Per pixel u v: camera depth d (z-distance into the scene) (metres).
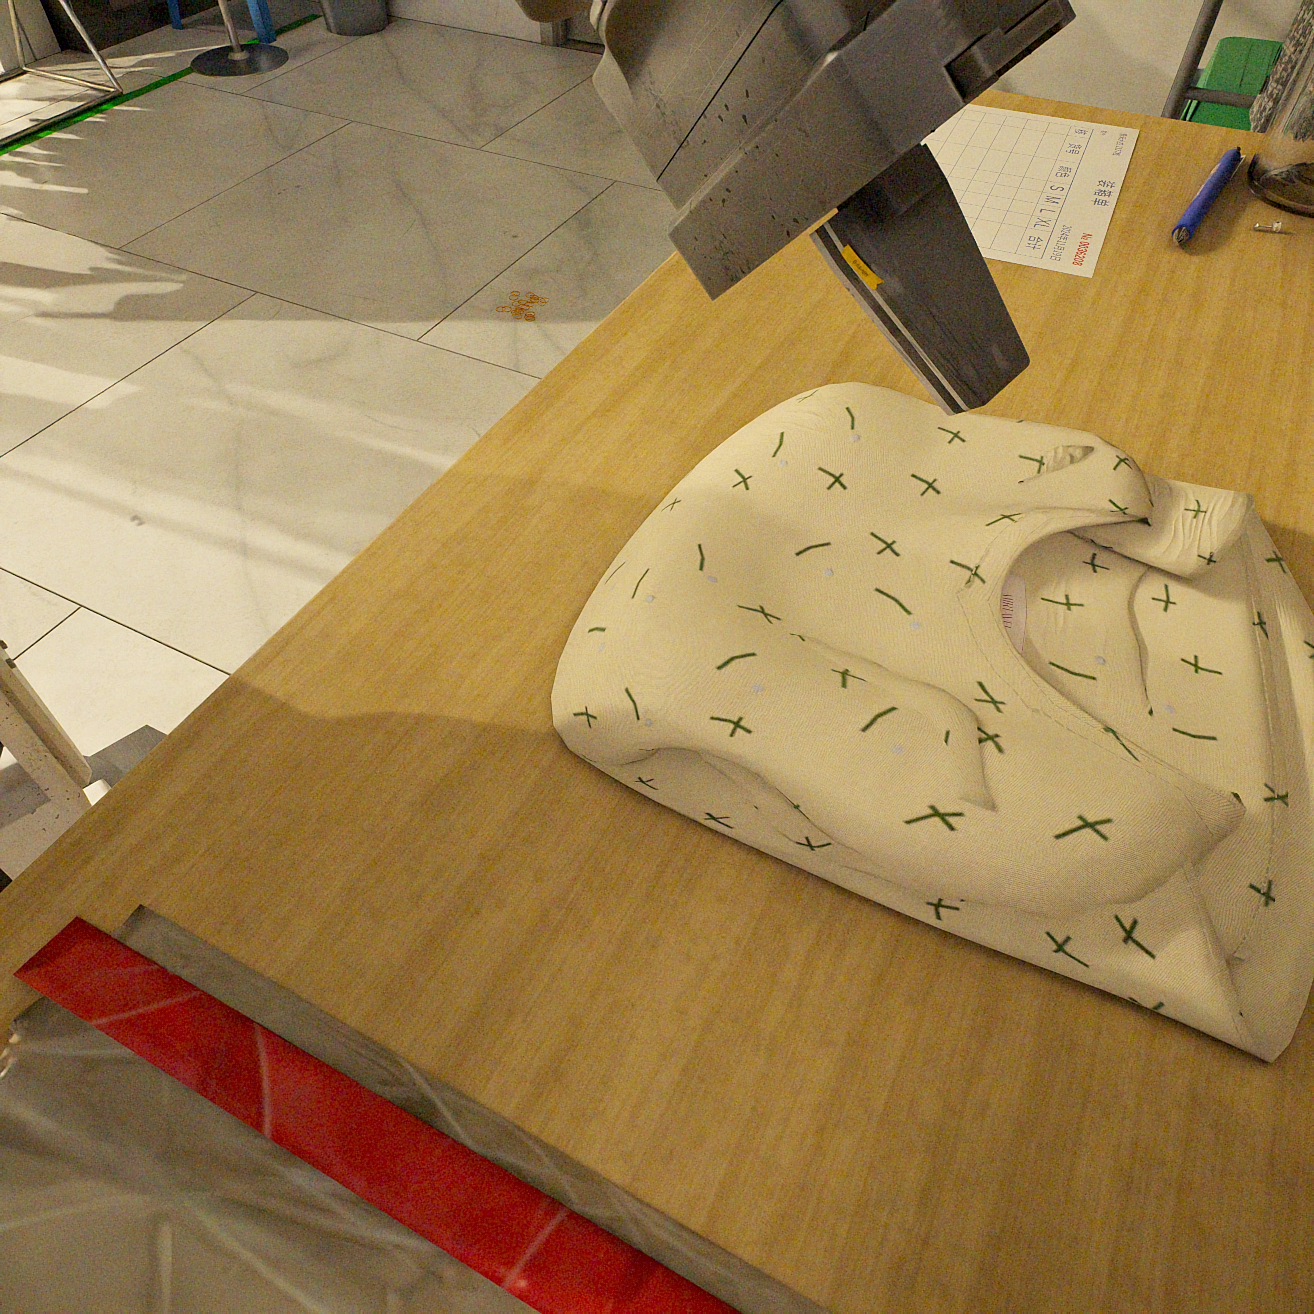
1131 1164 0.229
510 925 0.269
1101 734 0.291
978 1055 0.246
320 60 2.866
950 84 0.180
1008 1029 0.250
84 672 1.313
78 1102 0.239
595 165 2.379
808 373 0.448
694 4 0.203
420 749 0.309
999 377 0.243
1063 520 0.352
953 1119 0.236
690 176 0.245
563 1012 0.253
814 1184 0.227
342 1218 0.223
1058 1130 0.234
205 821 0.292
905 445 0.371
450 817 0.292
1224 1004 0.246
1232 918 0.264
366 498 1.551
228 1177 0.228
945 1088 0.240
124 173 2.356
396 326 1.894
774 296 0.495
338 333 1.877
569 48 2.936
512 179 2.329
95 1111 0.238
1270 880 0.272
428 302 1.953
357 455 1.625
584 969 0.261
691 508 0.363
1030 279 0.504
